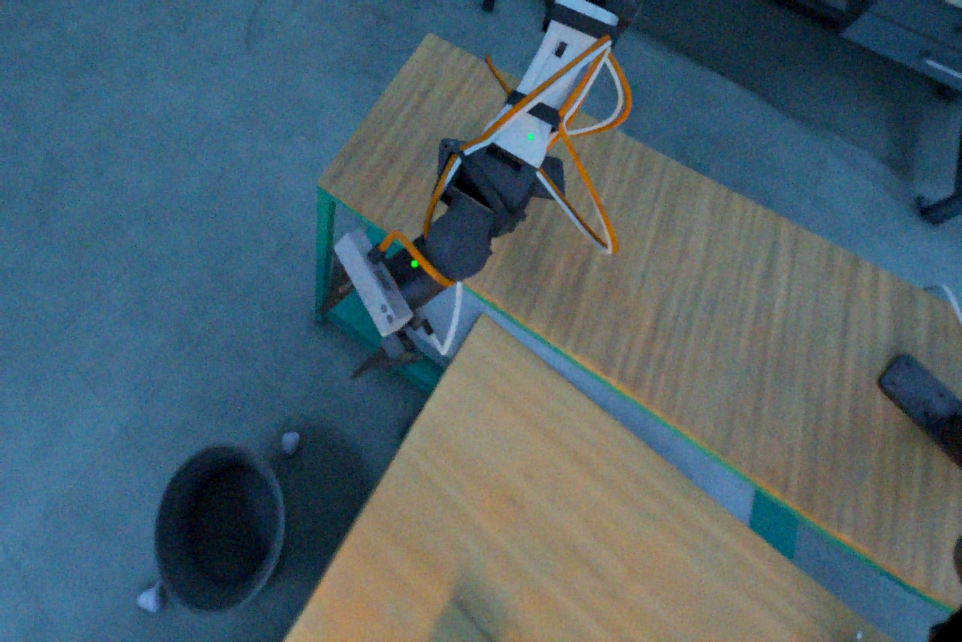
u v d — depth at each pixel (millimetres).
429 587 642
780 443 711
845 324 800
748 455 702
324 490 1351
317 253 1178
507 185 596
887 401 742
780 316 805
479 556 660
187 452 1392
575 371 1305
